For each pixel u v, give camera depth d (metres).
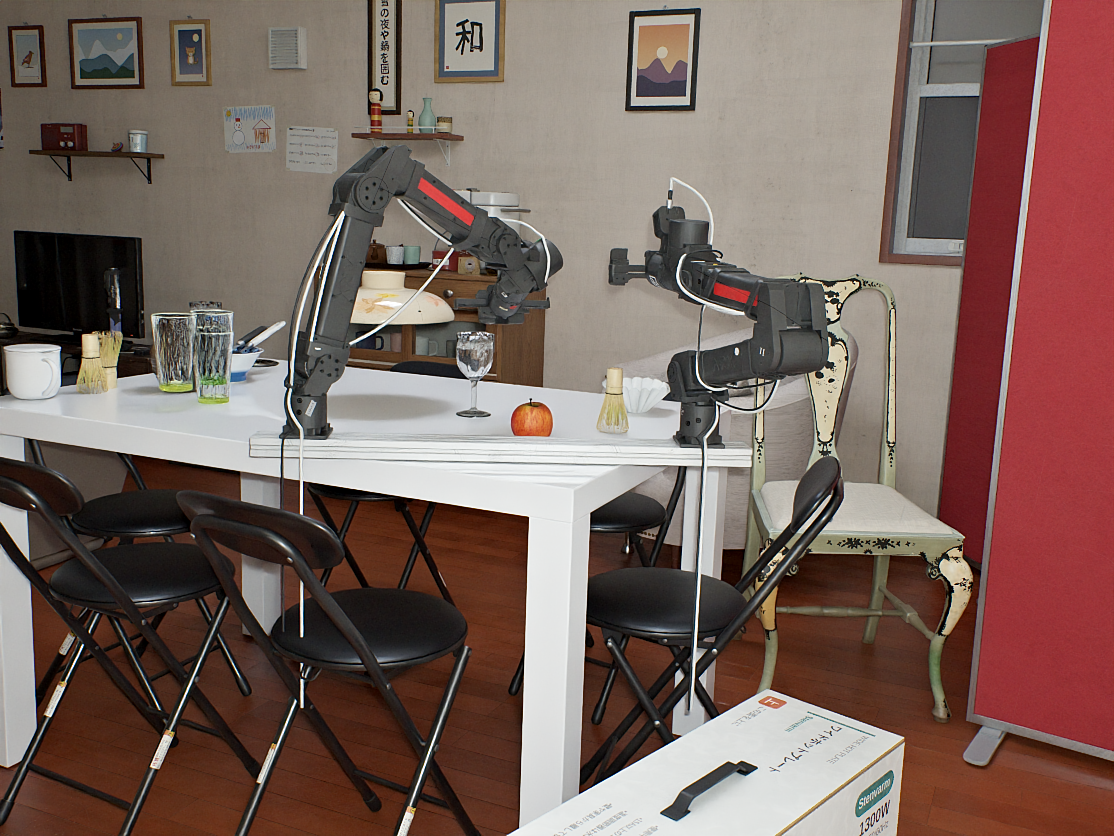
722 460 1.698
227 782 2.091
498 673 2.620
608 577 1.950
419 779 1.663
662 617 1.781
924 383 3.716
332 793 2.063
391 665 1.610
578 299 4.193
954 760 2.280
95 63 4.994
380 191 1.644
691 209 3.960
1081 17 2.123
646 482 3.110
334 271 1.642
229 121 4.745
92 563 1.727
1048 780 2.215
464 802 2.047
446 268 4.183
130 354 4.659
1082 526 2.235
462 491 1.608
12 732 2.115
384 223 4.500
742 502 3.068
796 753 1.410
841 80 3.685
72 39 5.023
